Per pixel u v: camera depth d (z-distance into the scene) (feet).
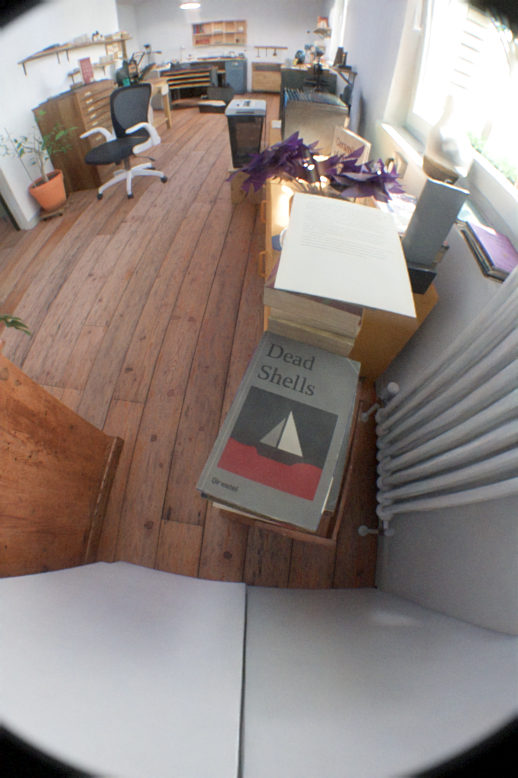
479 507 1.614
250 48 11.739
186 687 0.661
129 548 3.043
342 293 0.905
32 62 3.122
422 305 2.405
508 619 0.914
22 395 1.830
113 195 6.742
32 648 0.597
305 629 1.561
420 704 0.518
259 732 0.482
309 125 3.226
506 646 0.708
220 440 0.864
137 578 2.224
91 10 3.277
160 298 4.826
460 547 1.686
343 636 1.401
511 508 1.289
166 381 4.105
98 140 5.980
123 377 4.122
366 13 2.797
